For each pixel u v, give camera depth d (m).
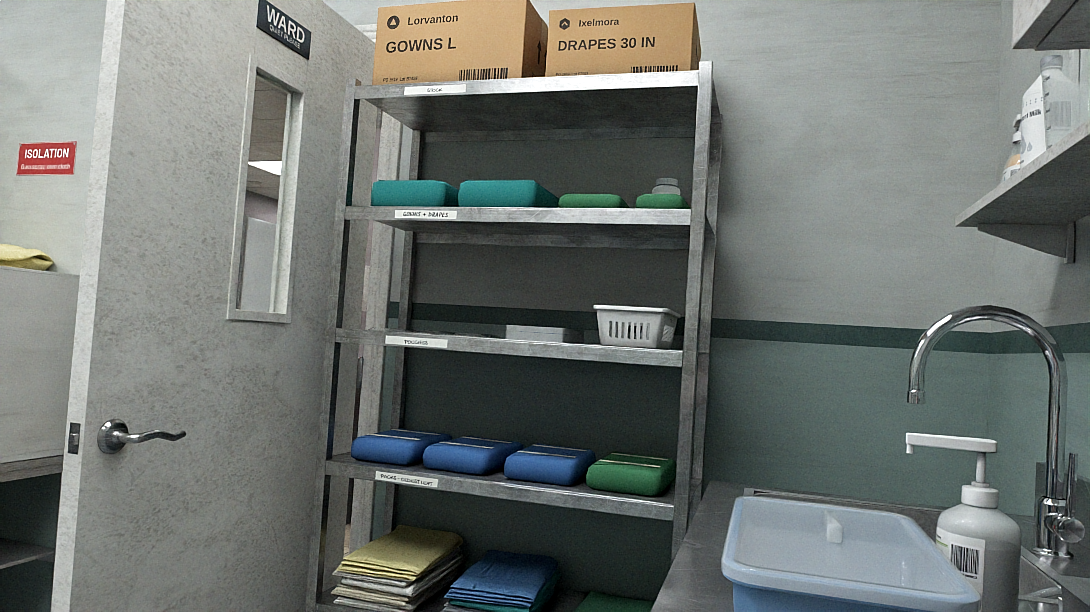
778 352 1.857
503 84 1.695
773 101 1.898
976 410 1.719
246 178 1.682
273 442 1.829
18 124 2.679
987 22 1.762
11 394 2.238
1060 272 1.319
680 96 1.725
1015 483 1.495
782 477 1.836
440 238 2.142
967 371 1.730
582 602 1.811
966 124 1.762
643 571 1.922
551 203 1.815
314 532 1.767
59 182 2.601
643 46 1.662
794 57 1.890
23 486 2.565
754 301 1.882
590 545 1.967
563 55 1.711
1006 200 1.115
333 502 2.101
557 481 1.644
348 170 1.802
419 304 2.157
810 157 1.863
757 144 1.904
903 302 1.780
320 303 1.993
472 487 1.657
